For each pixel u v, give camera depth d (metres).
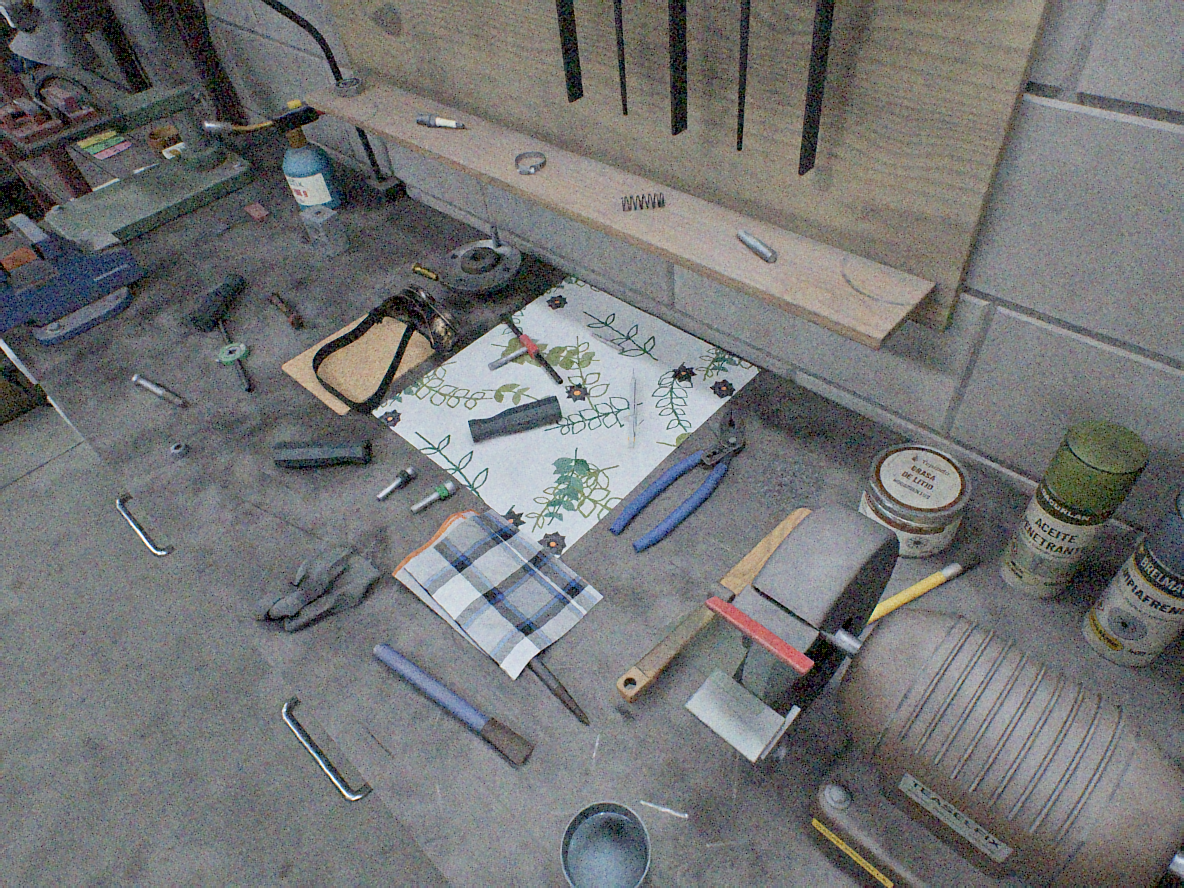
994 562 0.798
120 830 1.558
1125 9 0.543
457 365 1.100
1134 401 0.708
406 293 1.124
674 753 0.694
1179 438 0.699
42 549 2.095
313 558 0.879
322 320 1.209
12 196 2.907
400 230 1.377
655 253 0.855
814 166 0.740
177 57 1.893
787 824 0.645
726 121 0.813
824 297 0.753
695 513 0.878
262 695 1.731
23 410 2.490
